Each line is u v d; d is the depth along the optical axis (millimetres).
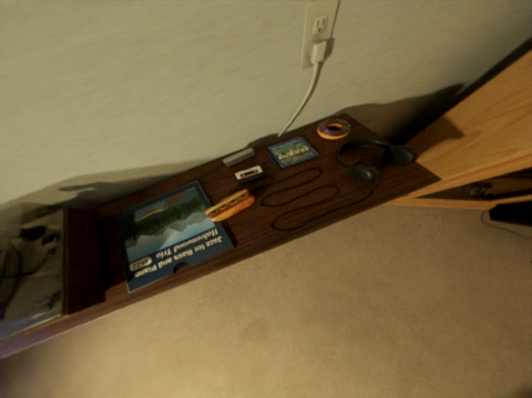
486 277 837
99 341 950
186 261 398
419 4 331
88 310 386
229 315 918
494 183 921
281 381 773
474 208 968
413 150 377
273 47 304
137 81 274
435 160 691
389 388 717
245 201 411
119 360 896
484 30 473
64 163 366
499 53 622
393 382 723
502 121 479
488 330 754
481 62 634
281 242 394
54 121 283
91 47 219
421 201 969
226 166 520
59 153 340
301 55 336
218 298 963
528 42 626
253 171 485
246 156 495
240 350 844
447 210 1002
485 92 529
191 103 346
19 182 368
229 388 787
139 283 391
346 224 1048
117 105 296
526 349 712
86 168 401
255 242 402
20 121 265
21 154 313
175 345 891
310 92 444
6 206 418
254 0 236
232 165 509
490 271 846
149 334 931
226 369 819
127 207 503
